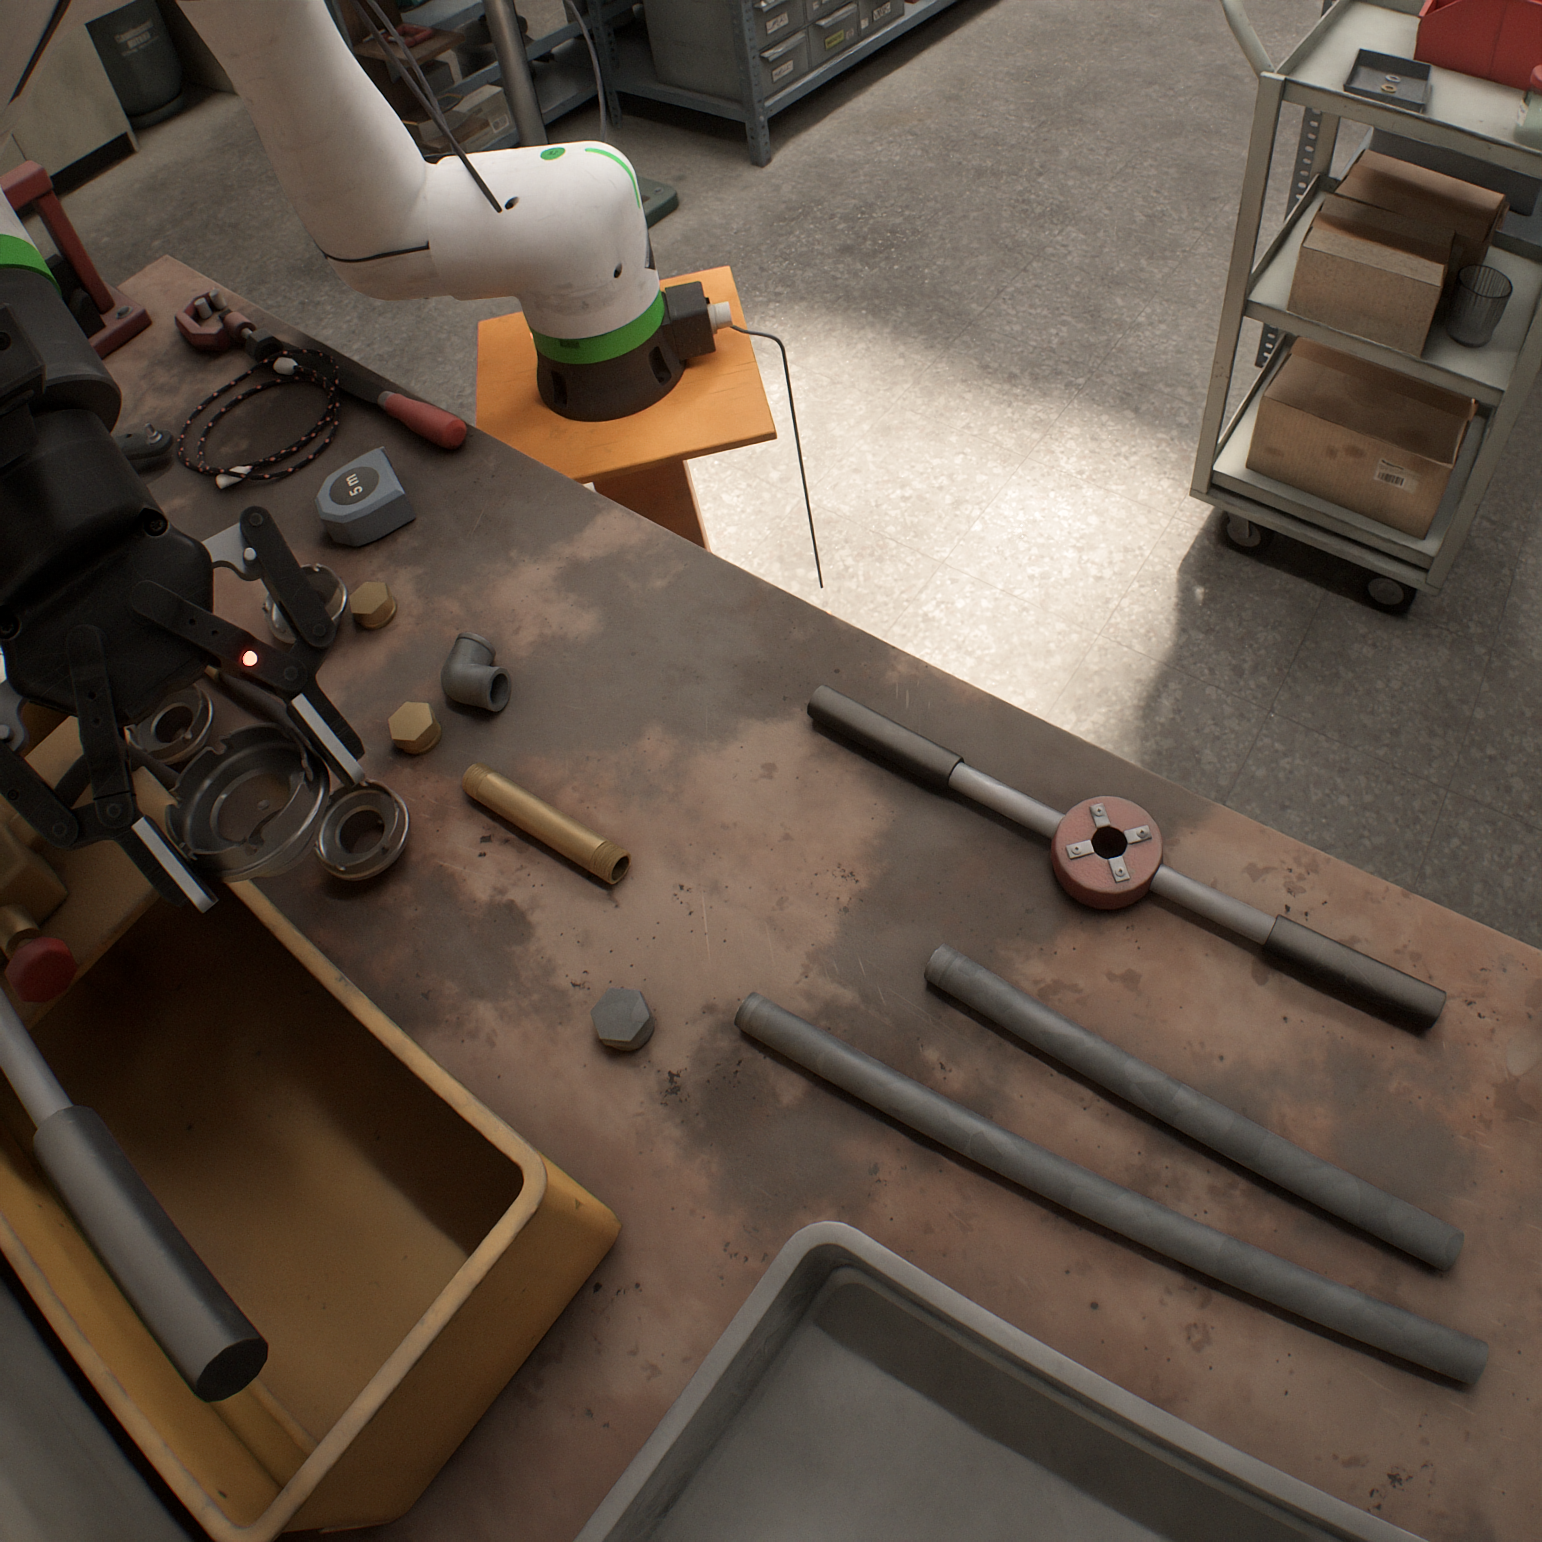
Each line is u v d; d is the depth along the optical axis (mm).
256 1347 224
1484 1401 393
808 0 2772
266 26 700
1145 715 1663
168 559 343
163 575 341
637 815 629
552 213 907
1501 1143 478
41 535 300
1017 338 2315
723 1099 513
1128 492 1995
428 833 618
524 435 1041
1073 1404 399
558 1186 394
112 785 309
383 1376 310
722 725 674
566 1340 427
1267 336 2175
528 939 573
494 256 920
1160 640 1762
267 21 698
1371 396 1687
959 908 587
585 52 3190
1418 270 1399
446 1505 369
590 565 767
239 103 3435
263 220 2822
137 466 853
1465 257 1511
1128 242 2565
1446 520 1712
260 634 724
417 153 905
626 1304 440
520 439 1037
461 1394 366
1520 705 1642
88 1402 362
